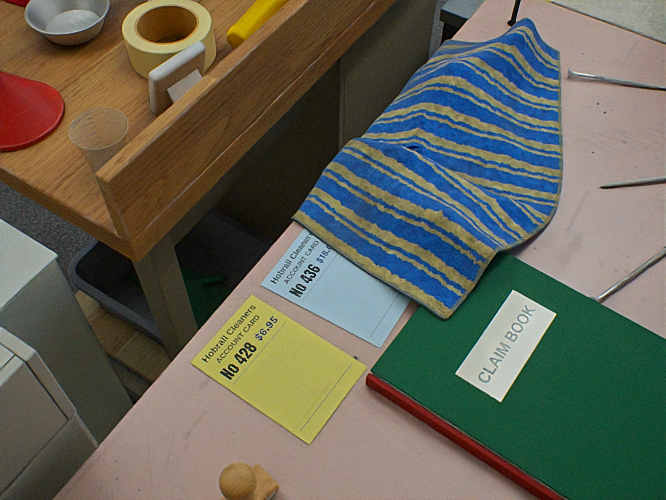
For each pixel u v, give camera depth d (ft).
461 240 2.517
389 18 3.776
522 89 3.154
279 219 4.916
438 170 2.778
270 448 2.260
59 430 2.232
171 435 2.283
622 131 3.075
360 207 2.785
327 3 2.991
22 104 2.791
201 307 4.979
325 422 2.306
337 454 2.250
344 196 2.827
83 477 2.204
